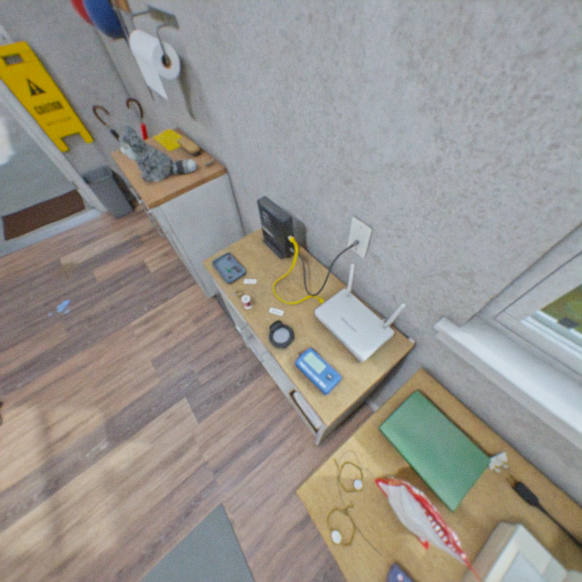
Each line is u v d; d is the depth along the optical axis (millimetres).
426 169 483
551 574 519
